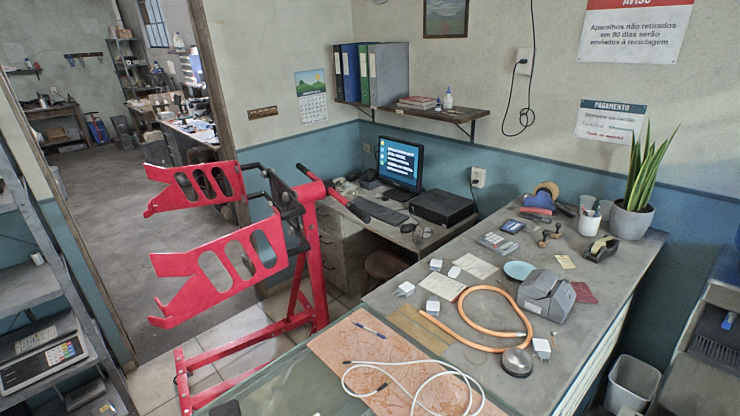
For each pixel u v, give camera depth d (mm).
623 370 1833
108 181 5200
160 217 4092
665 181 1527
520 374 978
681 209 1519
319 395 1255
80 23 6617
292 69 2354
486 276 1372
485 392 966
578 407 1517
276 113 2357
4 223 1640
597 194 1741
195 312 1206
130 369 2220
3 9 5946
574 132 1721
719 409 1364
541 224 1692
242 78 2157
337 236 2500
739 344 1341
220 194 1975
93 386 1994
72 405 1897
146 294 2886
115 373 1767
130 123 7587
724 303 1243
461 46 2001
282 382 1112
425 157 2469
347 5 2485
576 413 1532
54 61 6535
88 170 5679
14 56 6186
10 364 1586
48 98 6470
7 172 1299
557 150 1810
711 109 1349
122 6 6683
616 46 1492
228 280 2996
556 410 1166
